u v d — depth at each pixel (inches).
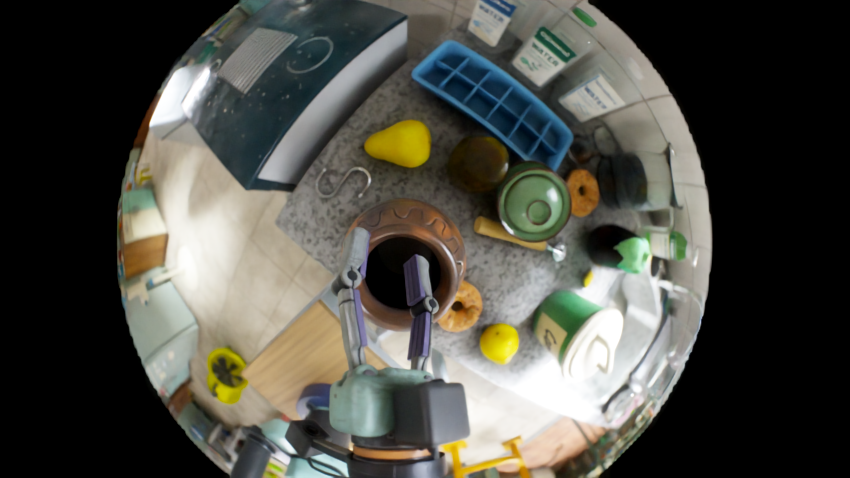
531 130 11.67
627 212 13.48
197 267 46.99
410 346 4.94
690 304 9.16
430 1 11.56
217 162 42.96
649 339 16.09
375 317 7.97
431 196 13.23
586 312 10.17
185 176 42.79
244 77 8.65
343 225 13.41
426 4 12.22
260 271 47.66
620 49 4.07
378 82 13.69
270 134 9.39
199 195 44.10
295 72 8.83
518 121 11.73
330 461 8.60
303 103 9.20
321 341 14.60
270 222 45.92
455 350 14.84
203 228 45.63
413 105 12.34
